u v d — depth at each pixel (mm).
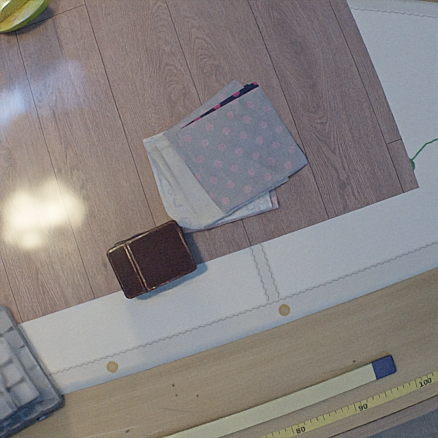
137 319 890
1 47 913
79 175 901
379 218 898
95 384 884
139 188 900
